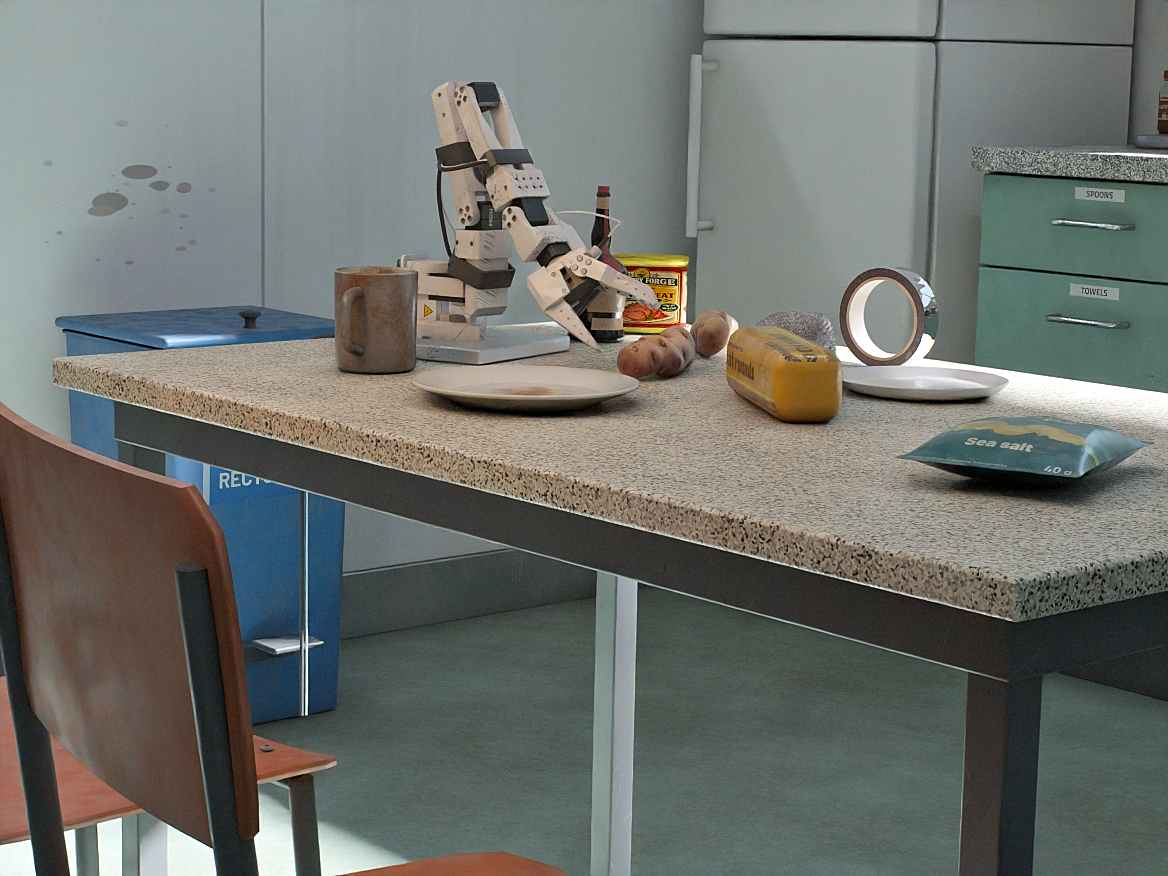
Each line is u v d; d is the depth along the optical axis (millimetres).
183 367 2249
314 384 2153
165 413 2234
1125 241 3845
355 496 2003
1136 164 3792
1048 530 1547
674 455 1809
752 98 4404
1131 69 4511
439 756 3553
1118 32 4431
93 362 2272
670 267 2583
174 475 3528
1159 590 1493
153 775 1304
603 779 2765
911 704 3896
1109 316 3882
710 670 4085
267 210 4028
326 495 2037
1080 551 1482
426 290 2406
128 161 3846
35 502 1400
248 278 4022
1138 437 1944
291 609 3701
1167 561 1493
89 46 3774
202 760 1222
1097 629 1522
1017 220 4011
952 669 4126
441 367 2288
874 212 4195
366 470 1987
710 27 4474
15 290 3747
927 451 1695
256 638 3667
